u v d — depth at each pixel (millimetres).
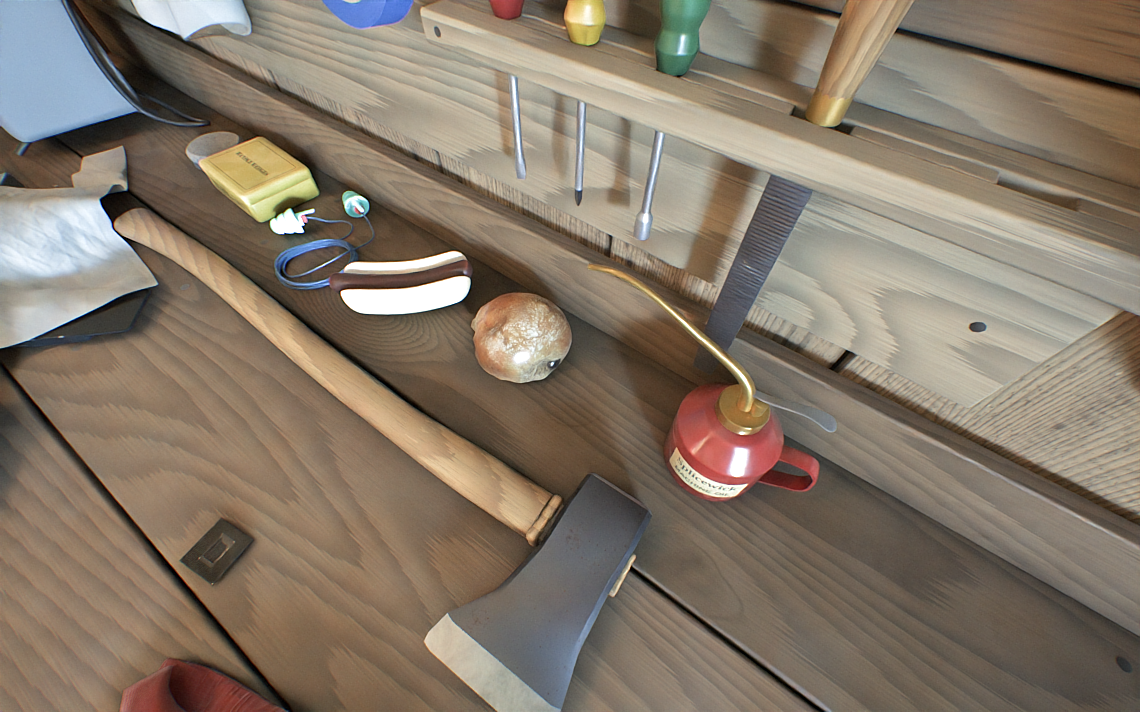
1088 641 338
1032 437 316
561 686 294
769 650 326
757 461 335
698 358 391
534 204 465
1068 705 314
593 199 384
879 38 180
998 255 187
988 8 184
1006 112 201
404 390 440
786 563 361
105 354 451
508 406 435
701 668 318
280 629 322
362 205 576
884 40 182
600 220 396
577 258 432
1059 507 306
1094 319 233
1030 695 317
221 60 663
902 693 314
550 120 355
